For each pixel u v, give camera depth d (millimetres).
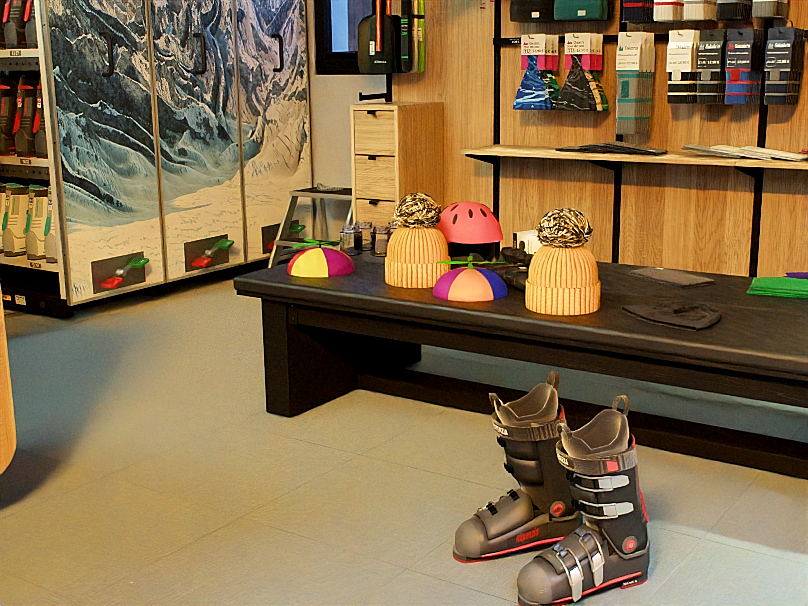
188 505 2683
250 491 2765
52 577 2317
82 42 4356
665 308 2703
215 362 3955
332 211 5703
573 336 2647
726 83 4108
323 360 3415
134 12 4562
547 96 4558
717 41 4106
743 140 4342
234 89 5127
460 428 3214
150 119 4708
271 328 3275
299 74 5514
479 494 2726
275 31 5321
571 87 4470
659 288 3031
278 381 3303
